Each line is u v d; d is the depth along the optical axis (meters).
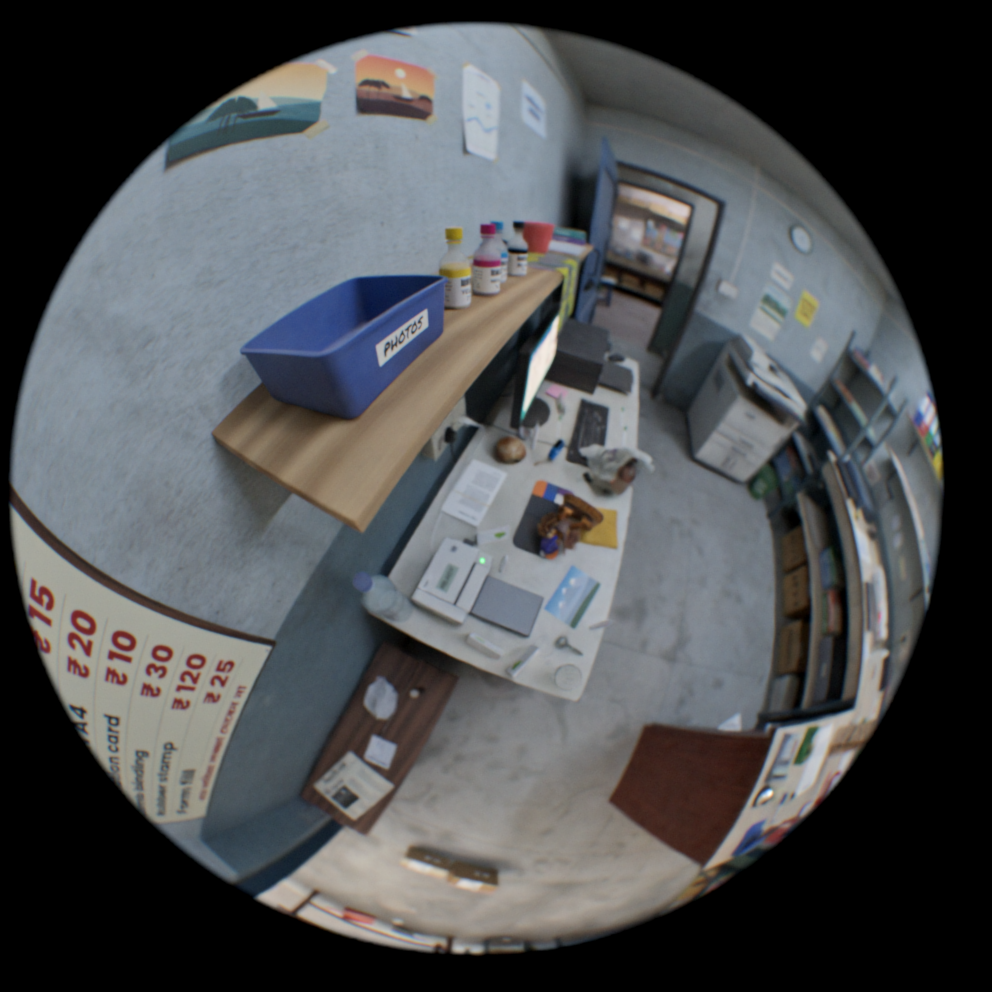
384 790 0.564
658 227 3.104
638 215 3.112
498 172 0.439
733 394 1.374
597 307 3.709
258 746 0.342
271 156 0.087
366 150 0.172
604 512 0.819
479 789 0.837
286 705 0.452
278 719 0.422
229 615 0.293
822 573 0.875
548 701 1.104
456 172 0.337
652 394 2.356
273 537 0.363
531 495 0.858
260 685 0.366
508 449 0.890
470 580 0.655
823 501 1.197
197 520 0.228
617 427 1.039
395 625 0.647
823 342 0.849
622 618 1.321
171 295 0.108
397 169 0.238
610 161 0.666
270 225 0.160
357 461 0.193
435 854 0.554
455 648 0.620
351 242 0.273
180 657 0.188
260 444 0.205
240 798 0.222
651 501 1.732
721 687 0.992
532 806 0.762
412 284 0.258
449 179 0.338
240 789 0.238
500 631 0.644
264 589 0.363
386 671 0.834
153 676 0.134
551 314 0.803
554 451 0.886
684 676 1.087
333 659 0.635
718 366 1.632
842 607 0.668
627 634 1.269
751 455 1.530
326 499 0.175
